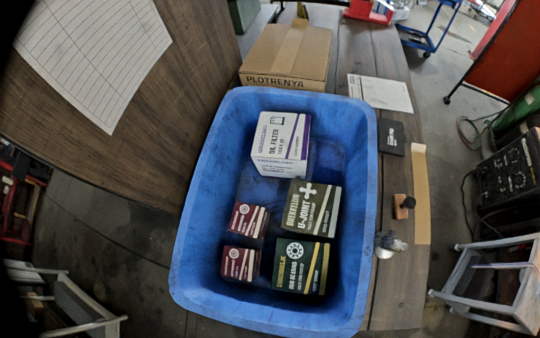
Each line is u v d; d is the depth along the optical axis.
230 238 0.432
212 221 0.380
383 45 0.715
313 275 0.351
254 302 0.313
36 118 0.082
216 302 0.274
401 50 0.707
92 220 1.236
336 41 0.714
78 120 0.136
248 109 0.453
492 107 1.719
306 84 0.450
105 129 0.179
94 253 1.121
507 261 0.876
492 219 1.227
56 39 0.078
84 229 1.195
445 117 1.621
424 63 1.931
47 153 0.101
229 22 0.426
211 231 0.377
